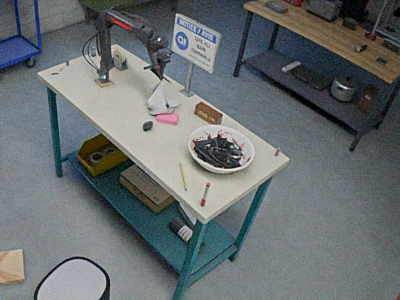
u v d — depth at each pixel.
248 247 2.592
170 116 2.069
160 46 1.927
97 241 2.650
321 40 2.999
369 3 5.097
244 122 3.504
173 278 2.449
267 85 3.929
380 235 2.616
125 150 1.945
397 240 2.578
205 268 2.312
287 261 2.506
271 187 2.960
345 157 3.187
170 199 2.590
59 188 2.979
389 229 2.650
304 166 3.114
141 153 1.910
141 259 2.549
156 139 1.979
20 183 3.019
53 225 2.745
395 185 2.954
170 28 4.799
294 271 2.451
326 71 4.167
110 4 4.479
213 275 2.456
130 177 2.676
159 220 2.538
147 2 5.368
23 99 3.770
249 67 4.170
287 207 2.821
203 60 2.023
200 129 1.920
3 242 2.650
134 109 2.150
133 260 2.545
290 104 3.706
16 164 3.161
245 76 4.040
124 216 2.571
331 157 3.187
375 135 3.397
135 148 1.935
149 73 2.402
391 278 2.369
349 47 2.940
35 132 3.428
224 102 3.713
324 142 3.320
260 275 2.443
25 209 2.844
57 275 2.099
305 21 3.248
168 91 2.268
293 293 2.343
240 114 3.585
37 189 2.975
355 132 3.422
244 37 3.693
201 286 2.405
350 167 3.103
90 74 2.398
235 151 1.881
